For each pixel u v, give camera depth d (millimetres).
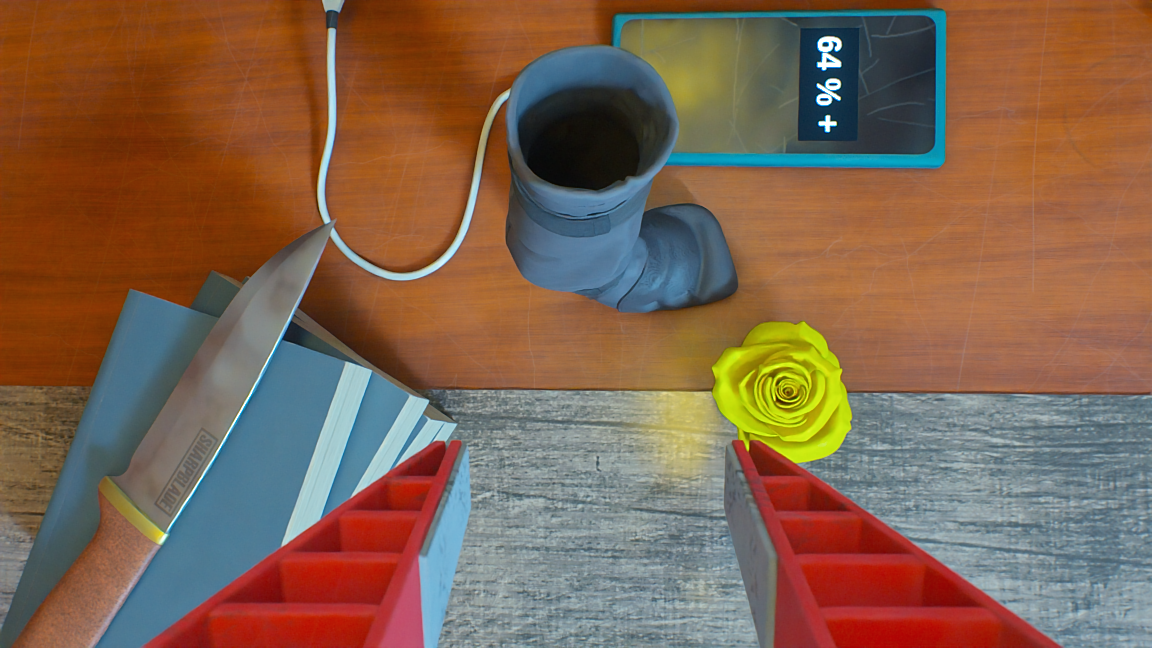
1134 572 407
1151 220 422
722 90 446
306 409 372
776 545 117
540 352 456
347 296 473
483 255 465
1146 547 408
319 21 491
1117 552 409
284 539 366
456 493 142
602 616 438
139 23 506
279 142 487
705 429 440
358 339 470
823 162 438
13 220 504
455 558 141
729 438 438
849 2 452
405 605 109
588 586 440
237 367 378
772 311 442
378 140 479
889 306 435
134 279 491
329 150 473
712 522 435
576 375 452
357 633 104
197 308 420
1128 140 427
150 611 376
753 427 404
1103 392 418
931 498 423
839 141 436
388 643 100
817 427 397
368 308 471
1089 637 407
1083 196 427
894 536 118
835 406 398
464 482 151
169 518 374
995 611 101
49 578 391
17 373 495
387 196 475
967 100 439
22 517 485
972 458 422
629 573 438
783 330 409
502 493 450
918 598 113
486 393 457
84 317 493
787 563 112
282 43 492
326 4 460
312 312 475
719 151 444
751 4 459
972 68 440
